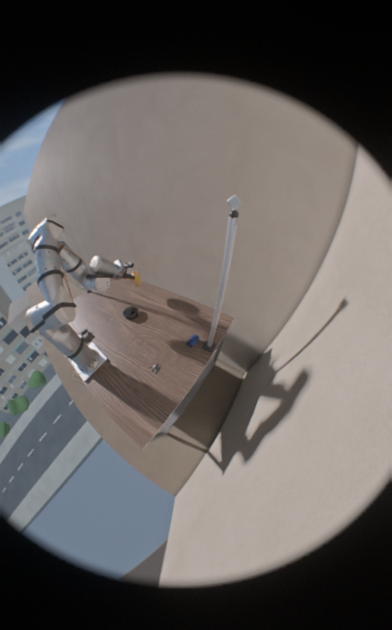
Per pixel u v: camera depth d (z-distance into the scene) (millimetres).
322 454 123
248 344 1120
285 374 508
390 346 73
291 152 170
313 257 437
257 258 632
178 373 647
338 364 212
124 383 615
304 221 361
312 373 315
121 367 672
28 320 337
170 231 801
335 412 157
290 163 212
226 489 319
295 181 260
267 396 579
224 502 257
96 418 1136
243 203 467
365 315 151
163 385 610
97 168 571
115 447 962
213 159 354
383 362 82
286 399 397
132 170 537
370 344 124
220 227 624
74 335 522
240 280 789
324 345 303
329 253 356
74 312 463
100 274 614
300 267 513
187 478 792
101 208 898
